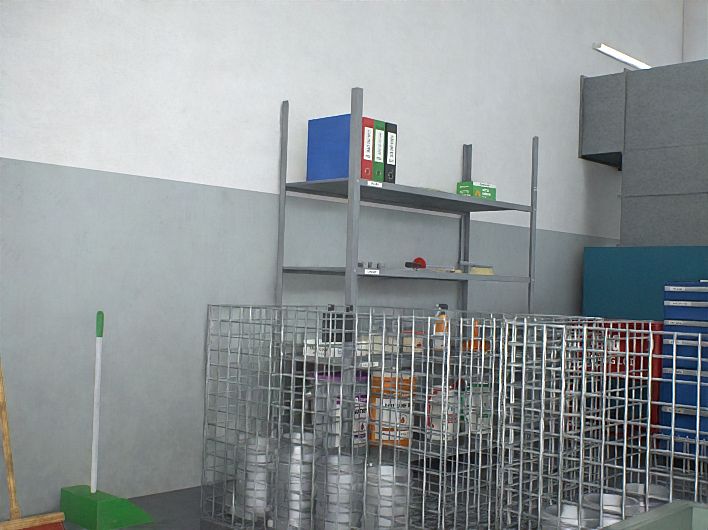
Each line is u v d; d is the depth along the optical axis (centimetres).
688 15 753.5
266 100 414.8
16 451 327.4
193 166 384.6
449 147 518.3
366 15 464.9
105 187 353.4
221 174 395.8
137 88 363.7
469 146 526.9
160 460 373.6
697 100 571.3
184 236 381.5
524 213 577.9
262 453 280.0
